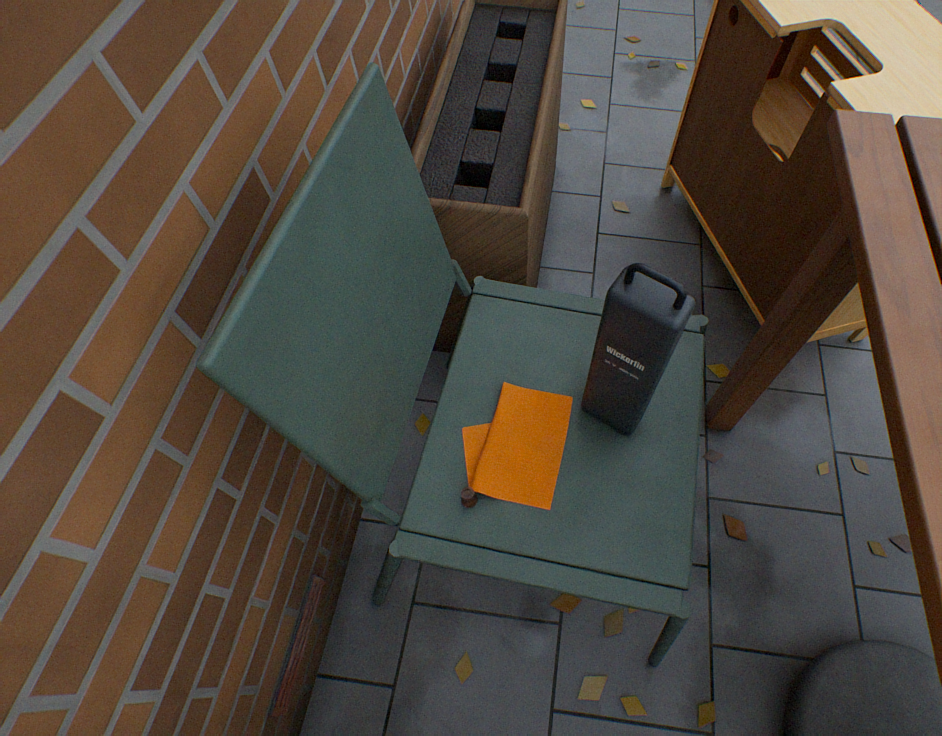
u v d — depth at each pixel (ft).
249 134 2.047
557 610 3.617
